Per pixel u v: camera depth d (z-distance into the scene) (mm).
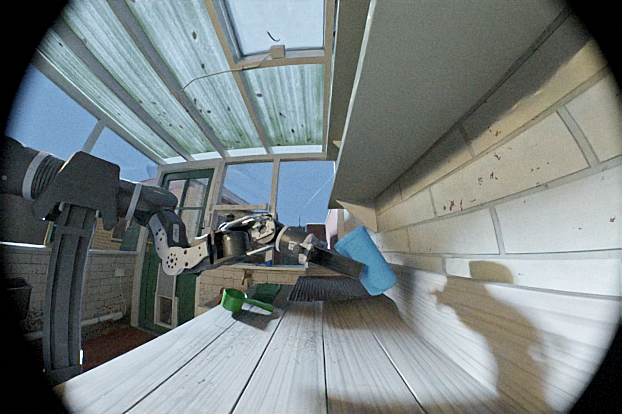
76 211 156
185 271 249
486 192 160
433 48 108
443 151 237
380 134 247
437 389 113
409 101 177
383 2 80
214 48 684
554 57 55
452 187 222
